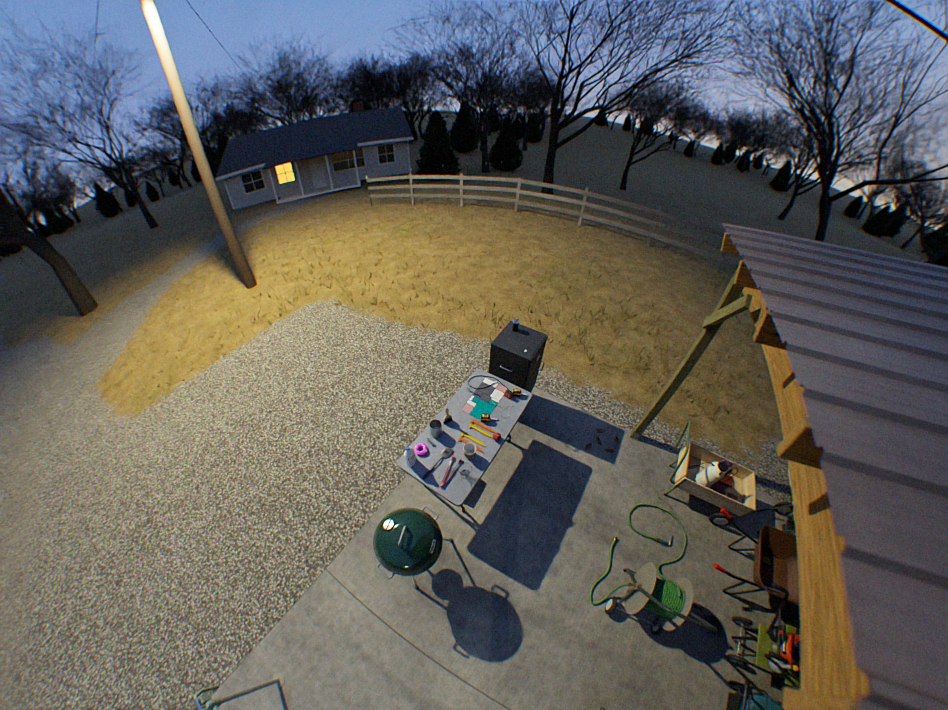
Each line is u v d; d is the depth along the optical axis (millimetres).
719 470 2009
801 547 478
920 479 230
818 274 848
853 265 860
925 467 245
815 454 454
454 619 1849
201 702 786
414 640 1719
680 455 2488
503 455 2955
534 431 3152
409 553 1585
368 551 2243
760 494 2293
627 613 1709
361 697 1368
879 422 346
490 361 2879
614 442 2996
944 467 226
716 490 2163
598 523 2376
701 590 1766
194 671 1271
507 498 2619
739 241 1241
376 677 1489
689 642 1483
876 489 269
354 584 2022
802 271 895
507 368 2796
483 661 1602
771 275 893
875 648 139
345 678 1459
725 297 1655
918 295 570
